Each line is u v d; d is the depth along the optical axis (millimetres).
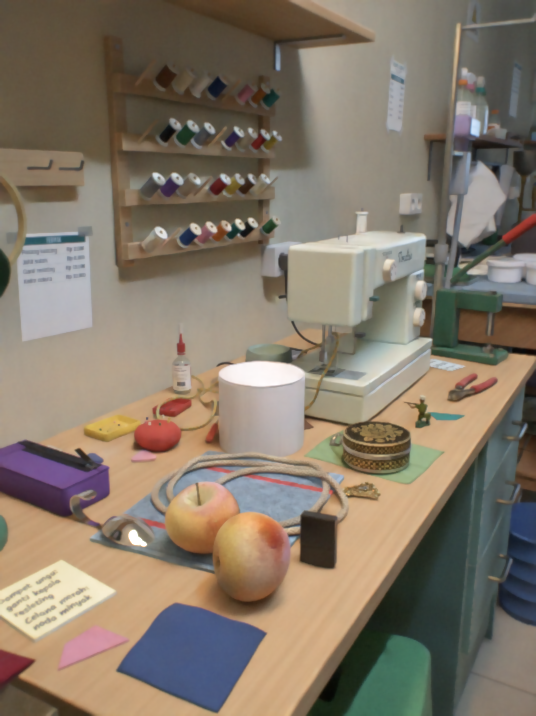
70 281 1090
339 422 1129
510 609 1822
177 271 1336
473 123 1760
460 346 1566
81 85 1058
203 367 1464
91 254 1124
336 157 1911
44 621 618
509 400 1275
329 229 1936
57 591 662
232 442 988
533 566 1734
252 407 958
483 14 3058
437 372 1421
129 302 1224
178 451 1006
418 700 922
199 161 1350
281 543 638
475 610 1345
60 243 1061
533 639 1744
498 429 1296
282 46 1570
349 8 1852
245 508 826
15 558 726
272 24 1366
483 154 3438
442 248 1766
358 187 2080
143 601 653
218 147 1350
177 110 1269
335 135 1885
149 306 1275
